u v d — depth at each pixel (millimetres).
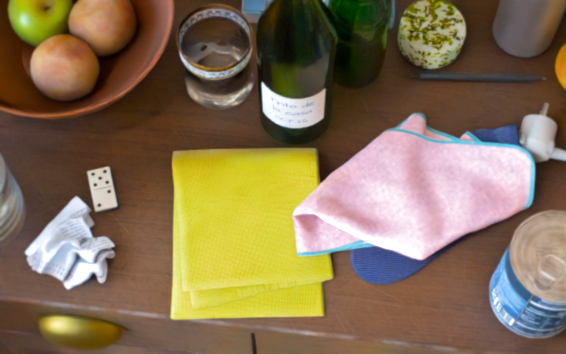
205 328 1094
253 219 1055
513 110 1118
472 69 1138
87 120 1109
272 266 1038
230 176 1048
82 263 1031
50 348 1253
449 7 1130
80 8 1083
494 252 1052
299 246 1044
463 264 1046
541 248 937
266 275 1034
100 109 1059
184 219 1053
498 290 992
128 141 1099
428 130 1105
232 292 1028
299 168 1050
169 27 1056
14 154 1092
